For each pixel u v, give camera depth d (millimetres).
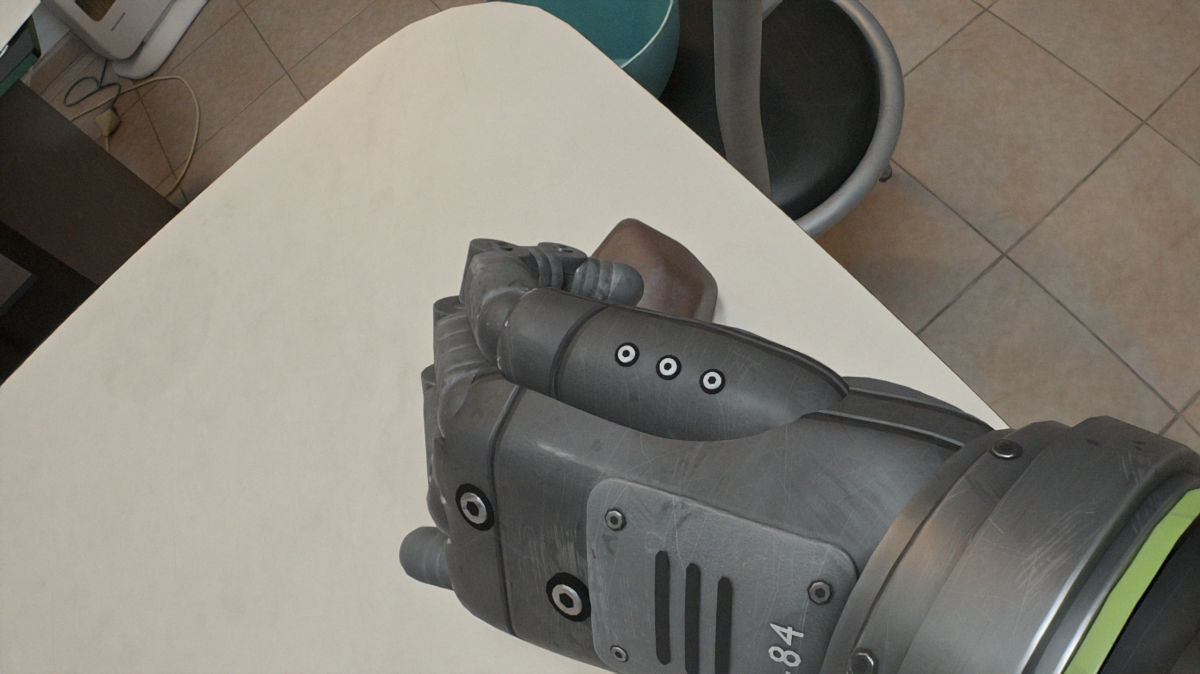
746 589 114
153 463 298
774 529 113
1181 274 1064
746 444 120
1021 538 87
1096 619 81
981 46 1293
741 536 115
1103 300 1087
